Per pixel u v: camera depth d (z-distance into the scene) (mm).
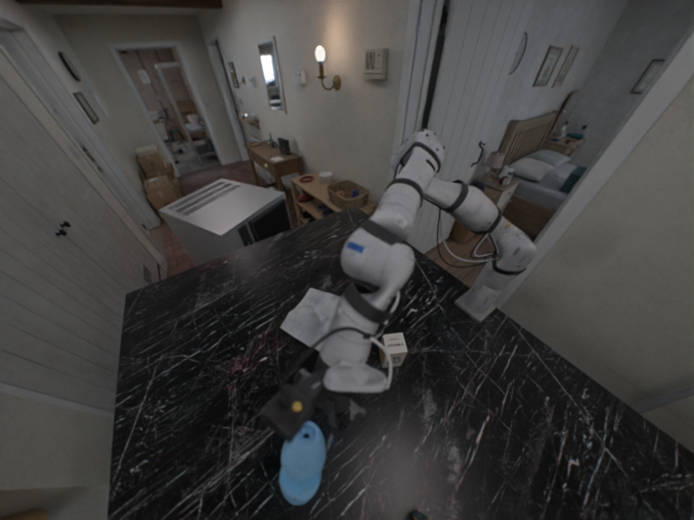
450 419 562
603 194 674
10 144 879
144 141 3555
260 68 2203
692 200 531
